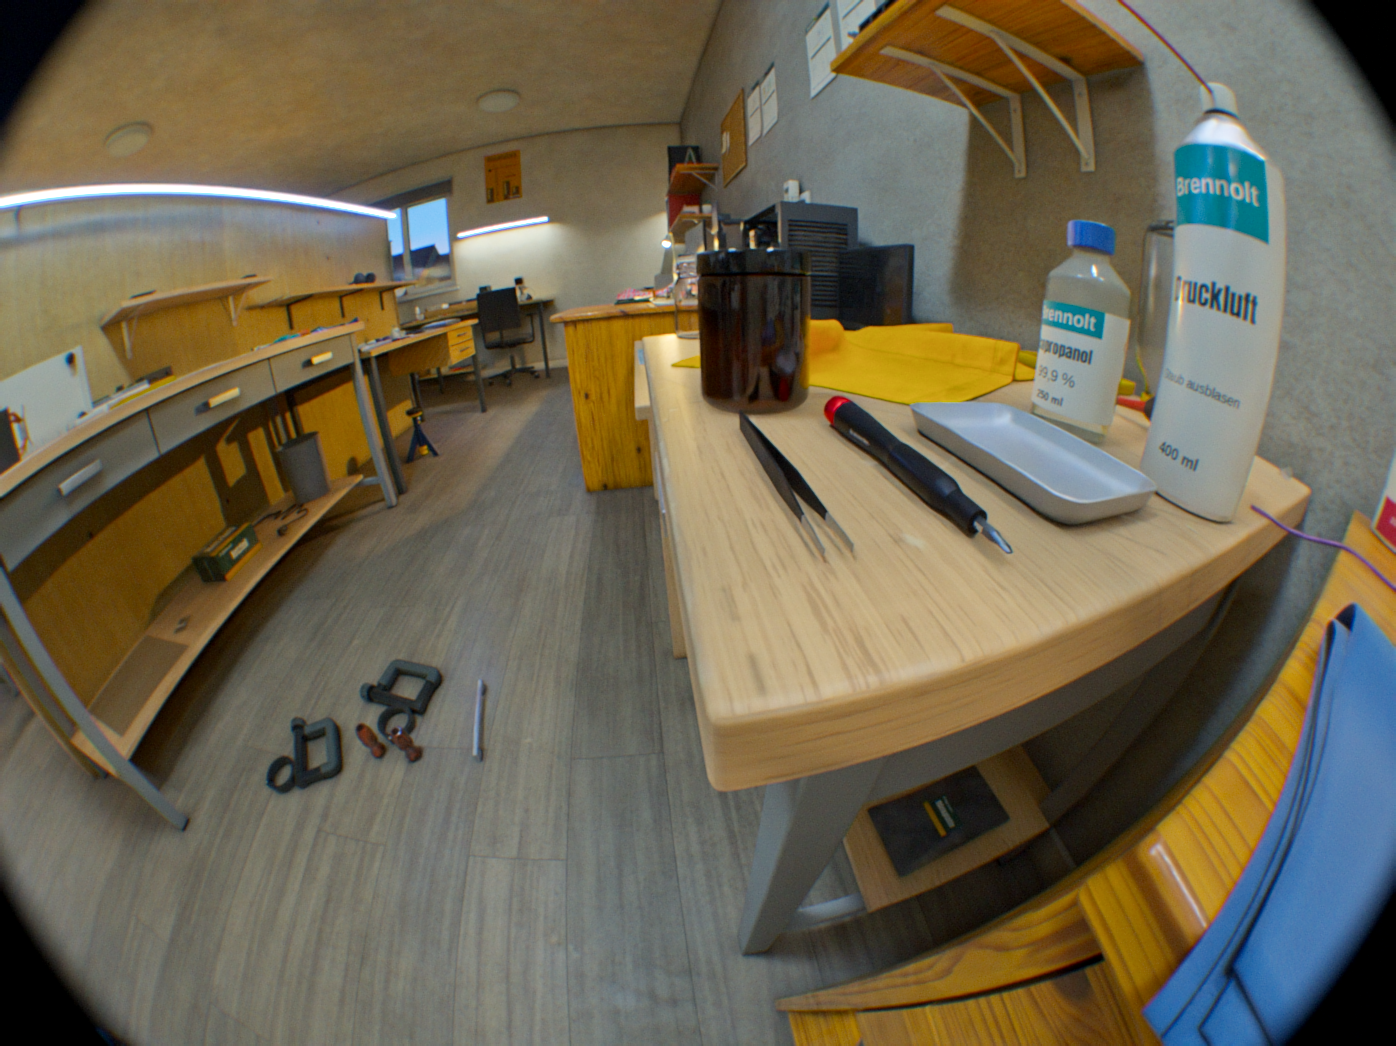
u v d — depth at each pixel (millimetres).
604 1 1469
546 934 478
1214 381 103
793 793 168
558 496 1872
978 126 491
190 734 614
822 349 387
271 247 1368
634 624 1167
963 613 99
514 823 661
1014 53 275
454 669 1006
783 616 105
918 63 377
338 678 929
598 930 494
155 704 498
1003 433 214
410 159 3294
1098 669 190
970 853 425
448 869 554
